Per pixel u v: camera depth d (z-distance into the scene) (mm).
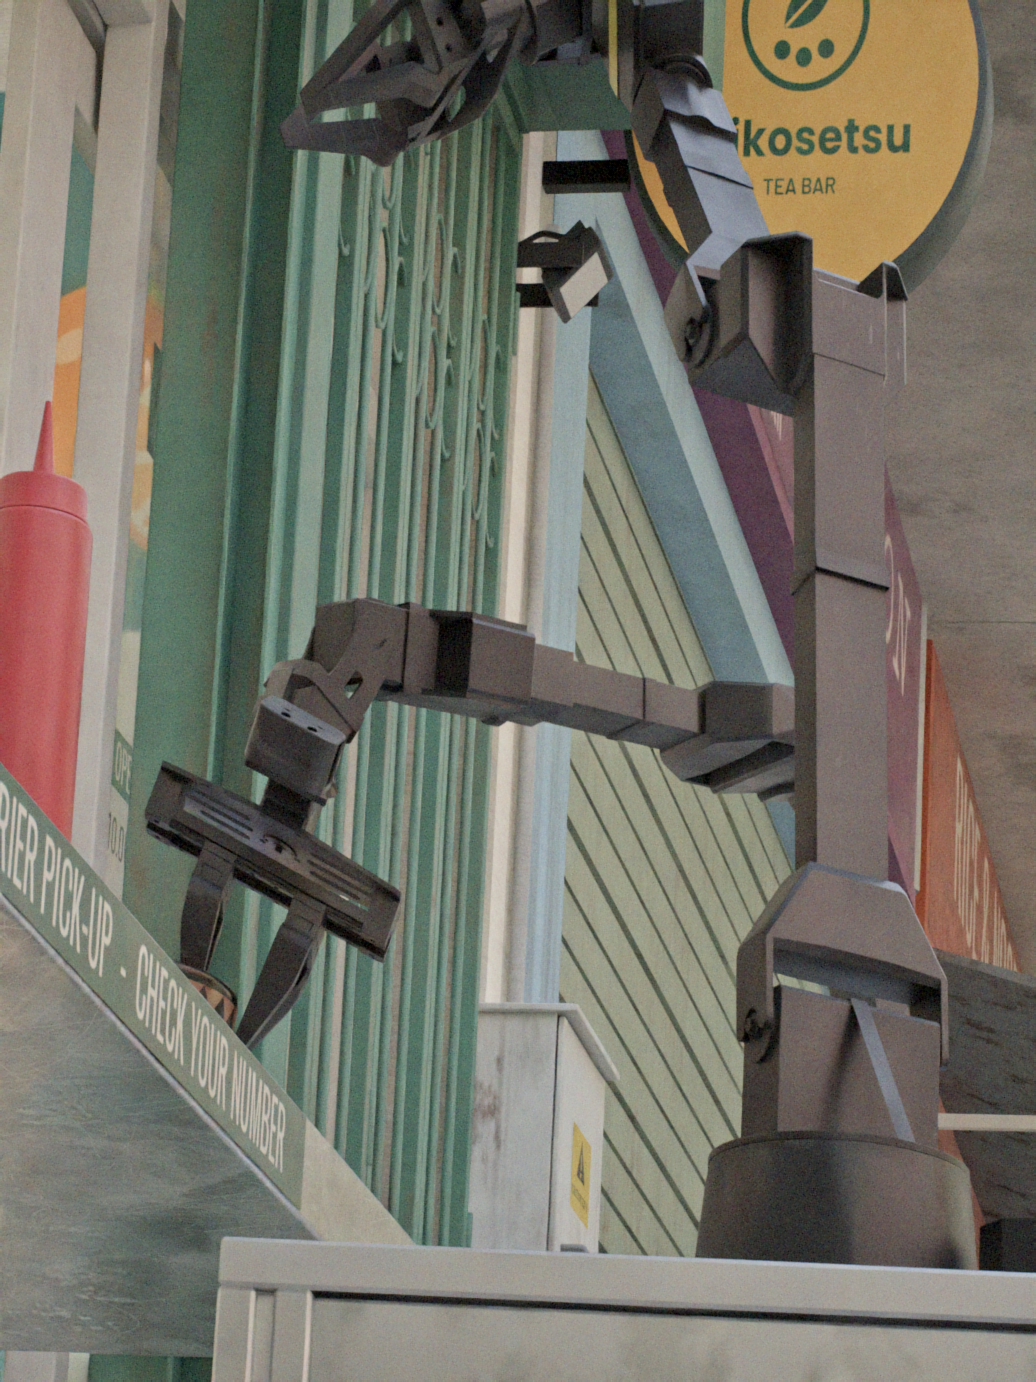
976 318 8706
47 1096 2054
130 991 1944
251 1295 1719
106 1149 2141
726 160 2219
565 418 6282
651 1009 7583
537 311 6079
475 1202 5532
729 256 2072
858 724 1994
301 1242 1721
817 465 2021
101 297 4496
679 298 2109
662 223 6013
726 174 2205
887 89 5990
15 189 4343
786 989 1927
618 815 7254
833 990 2595
